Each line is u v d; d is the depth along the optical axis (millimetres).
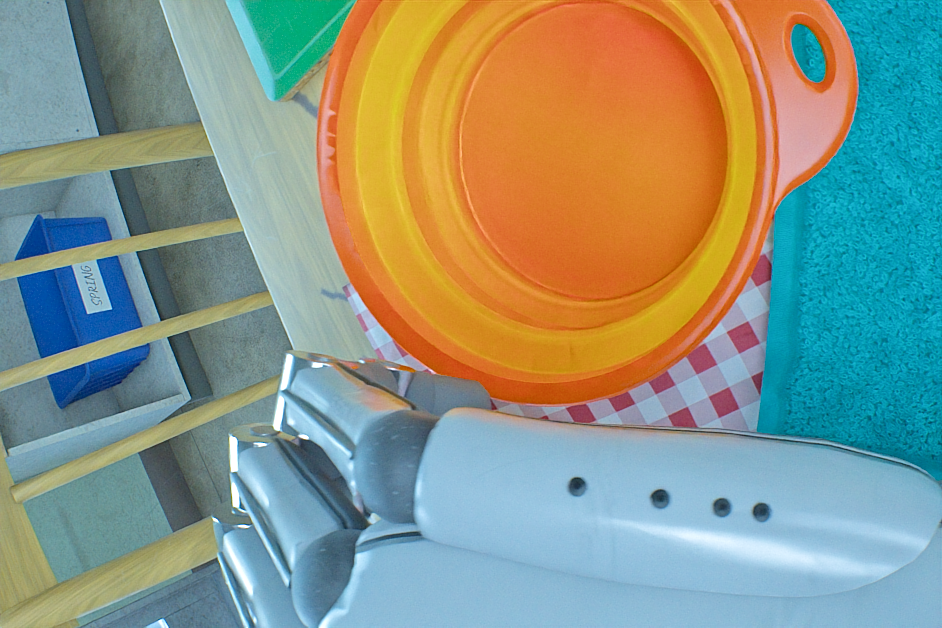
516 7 214
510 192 239
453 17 211
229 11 308
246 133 315
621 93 210
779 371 198
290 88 286
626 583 85
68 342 1639
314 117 289
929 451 174
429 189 242
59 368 491
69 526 1515
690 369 219
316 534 107
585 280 230
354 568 96
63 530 1498
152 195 1652
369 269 222
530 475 88
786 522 79
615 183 218
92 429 1334
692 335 164
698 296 176
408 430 96
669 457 86
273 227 315
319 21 270
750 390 209
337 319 302
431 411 166
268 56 289
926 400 172
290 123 297
